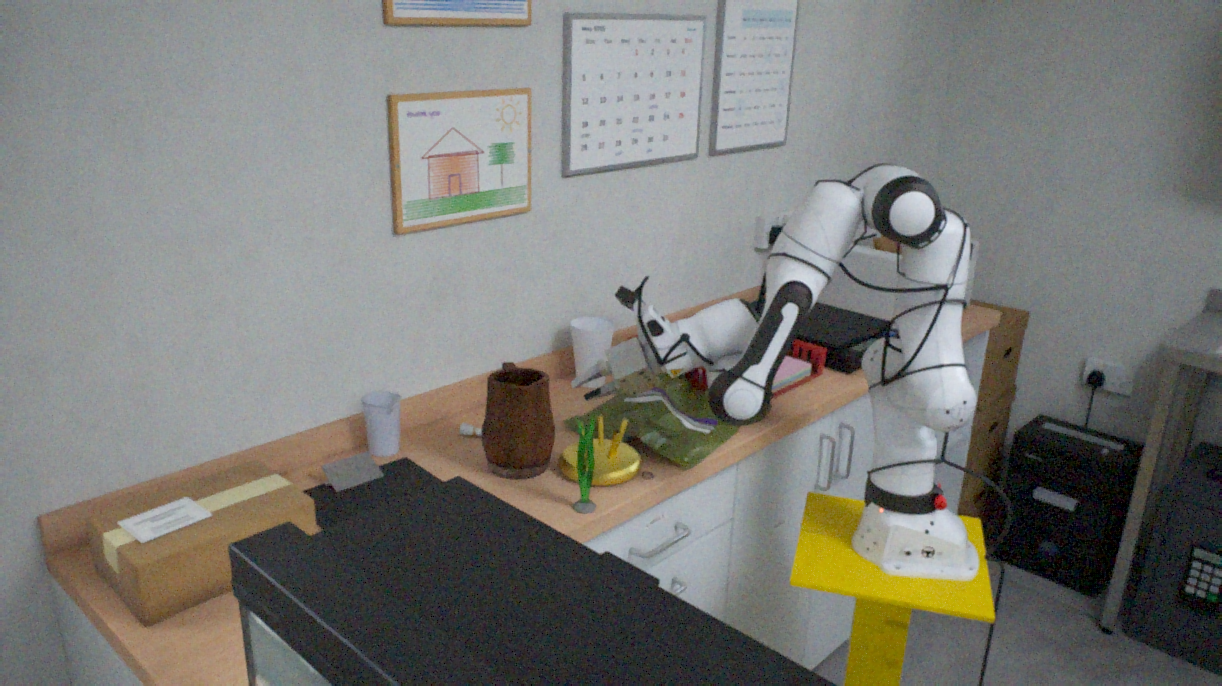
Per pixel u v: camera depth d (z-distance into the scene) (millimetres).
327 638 871
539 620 933
